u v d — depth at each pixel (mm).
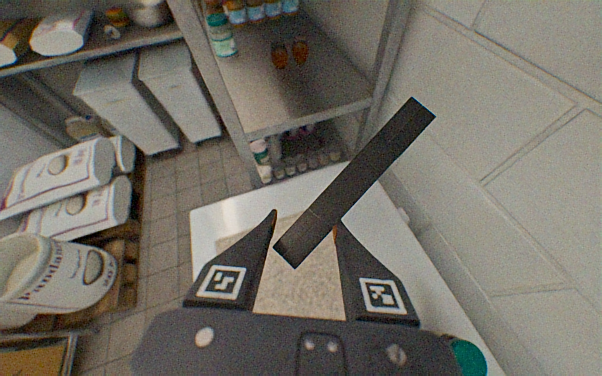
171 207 1613
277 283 486
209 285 101
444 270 621
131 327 1212
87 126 1799
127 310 1259
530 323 421
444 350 79
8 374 834
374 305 97
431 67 453
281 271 500
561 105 284
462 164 457
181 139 1997
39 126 1723
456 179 482
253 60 748
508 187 380
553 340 389
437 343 81
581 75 260
